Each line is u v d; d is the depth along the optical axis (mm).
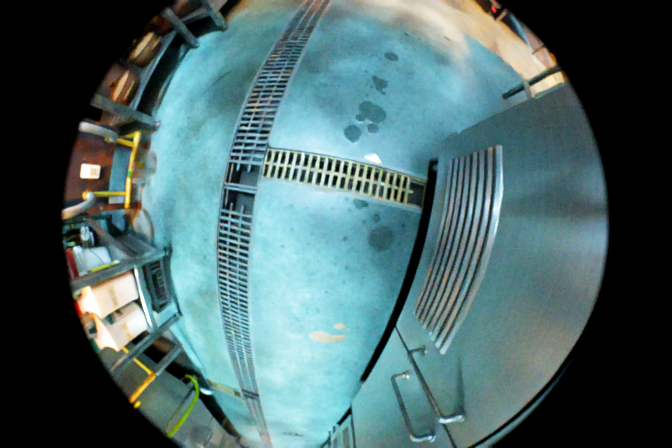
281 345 585
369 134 506
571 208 64
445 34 431
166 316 571
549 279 83
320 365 603
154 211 508
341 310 569
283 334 578
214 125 483
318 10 418
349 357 600
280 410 673
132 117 282
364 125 502
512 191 164
